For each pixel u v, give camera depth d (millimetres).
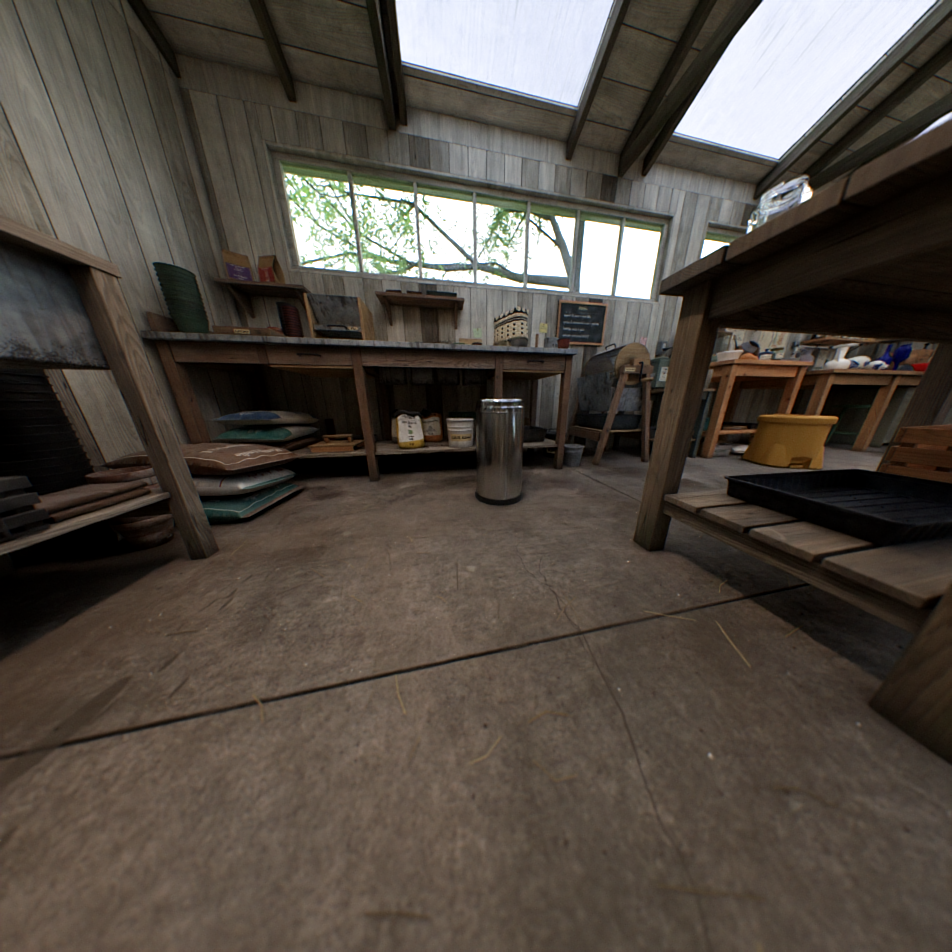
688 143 1699
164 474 633
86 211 888
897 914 211
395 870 233
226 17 1140
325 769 298
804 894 220
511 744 319
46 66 812
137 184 1048
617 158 1731
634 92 1456
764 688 378
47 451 658
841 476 708
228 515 903
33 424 638
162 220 1138
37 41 795
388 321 1728
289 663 421
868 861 236
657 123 1437
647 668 409
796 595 561
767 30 1304
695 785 283
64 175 839
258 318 1577
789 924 208
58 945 202
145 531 743
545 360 1434
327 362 1214
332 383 1767
